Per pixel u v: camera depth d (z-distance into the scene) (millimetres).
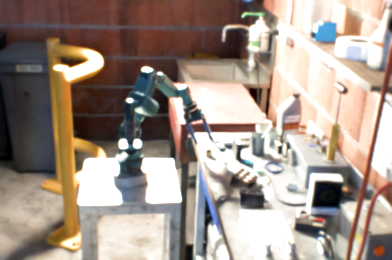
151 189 2085
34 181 3936
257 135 2388
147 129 4666
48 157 3996
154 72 2058
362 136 2135
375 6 2014
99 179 2146
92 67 3048
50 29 4241
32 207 3589
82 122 4566
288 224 1809
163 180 2161
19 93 3769
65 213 3162
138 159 2100
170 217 2029
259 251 1654
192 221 3132
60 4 4179
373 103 2038
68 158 3021
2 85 3748
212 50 4475
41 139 3930
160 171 2236
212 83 3294
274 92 3383
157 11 4297
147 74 2046
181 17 4340
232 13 4379
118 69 4432
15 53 3700
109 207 1984
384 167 1947
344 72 1762
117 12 4258
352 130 2230
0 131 4127
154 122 4651
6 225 3371
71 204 3133
